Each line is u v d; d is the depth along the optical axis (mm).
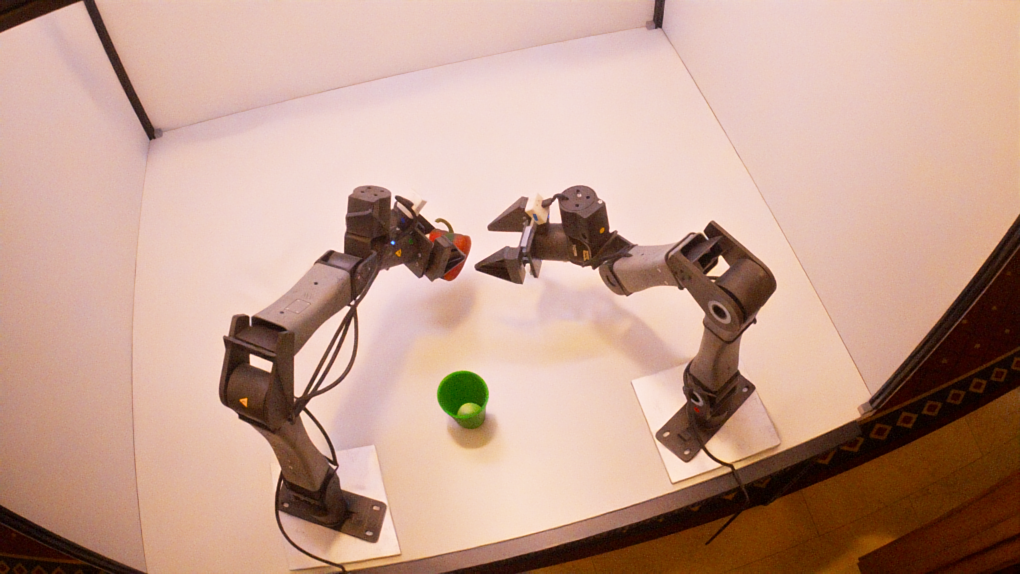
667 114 1636
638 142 1575
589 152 1549
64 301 914
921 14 879
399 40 1618
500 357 1220
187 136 1527
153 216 1363
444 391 1083
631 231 1416
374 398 1147
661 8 1795
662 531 1667
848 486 1750
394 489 1039
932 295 972
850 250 1185
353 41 1572
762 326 1282
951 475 1751
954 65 838
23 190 846
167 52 1385
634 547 1638
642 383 1188
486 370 1202
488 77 1694
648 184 1498
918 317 1015
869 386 1188
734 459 1096
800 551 1625
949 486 1728
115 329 1092
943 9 833
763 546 1639
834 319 1281
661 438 1111
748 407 1161
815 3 1130
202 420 1072
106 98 1268
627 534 1659
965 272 888
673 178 1511
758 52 1367
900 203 1018
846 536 1648
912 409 1901
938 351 2033
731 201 1476
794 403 1177
